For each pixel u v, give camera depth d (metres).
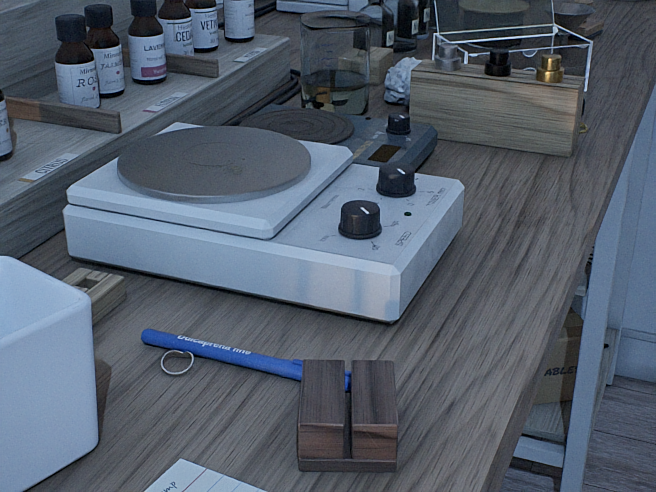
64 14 0.905
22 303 0.522
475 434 0.533
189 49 0.983
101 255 0.691
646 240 2.060
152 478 0.499
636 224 1.981
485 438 0.530
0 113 0.735
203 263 0.659
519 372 0.587
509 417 0.547
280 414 0.549
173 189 0.663
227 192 0.659
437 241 0.685
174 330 0.628
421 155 0.861
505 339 0.620
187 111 0.905
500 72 0.903
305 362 0.540
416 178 0.735
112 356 0.601
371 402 0.507
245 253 0.643
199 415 0.547
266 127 0.883
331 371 0.533
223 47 1.048
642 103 1.056
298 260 0.629
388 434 0.493
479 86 0.906
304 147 0.736
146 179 0.679
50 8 0.885
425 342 0.617
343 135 0.865
